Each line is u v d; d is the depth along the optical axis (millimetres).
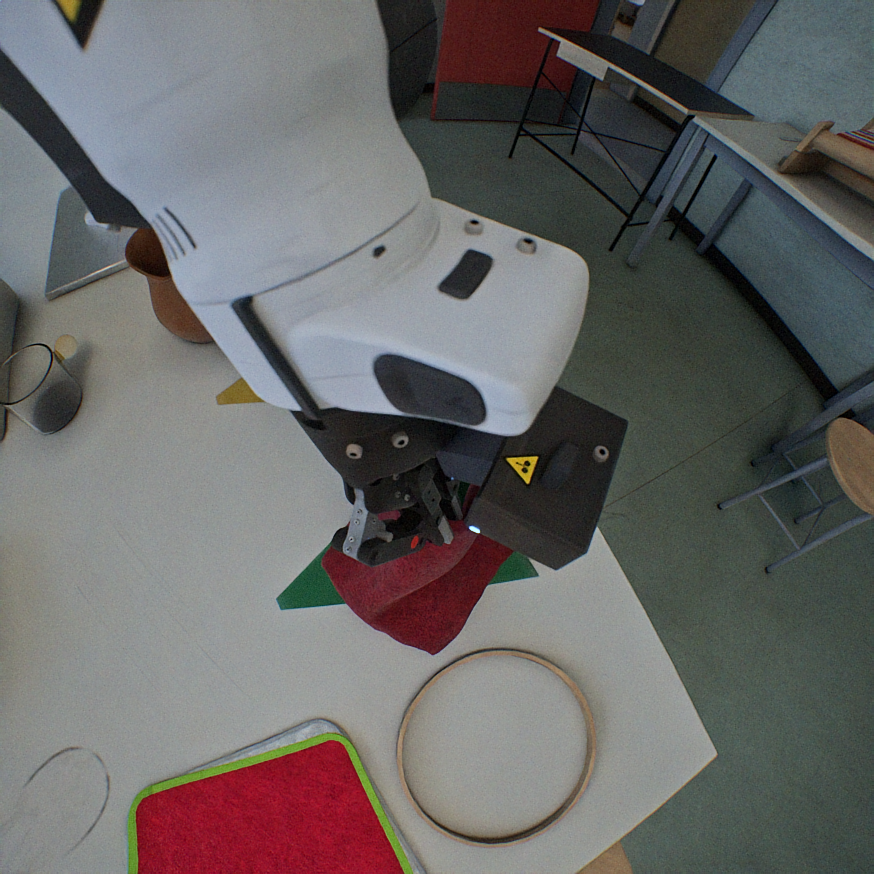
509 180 2029
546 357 103
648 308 1687
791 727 962
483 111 2305
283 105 71
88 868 234
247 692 309
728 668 1039
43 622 301
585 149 2380
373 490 192
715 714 974
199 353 452
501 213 1867
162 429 406
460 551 310
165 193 81
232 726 294
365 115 87
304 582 357
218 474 392
